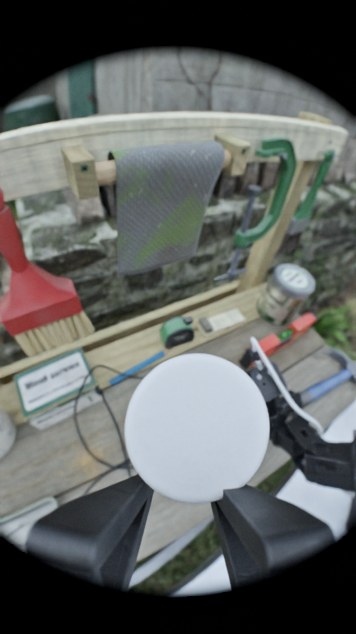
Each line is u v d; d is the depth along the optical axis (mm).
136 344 563
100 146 234
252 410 96
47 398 398
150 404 94
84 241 570
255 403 97
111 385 493
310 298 1487
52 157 220
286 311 579
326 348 565
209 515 370
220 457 91
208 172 264
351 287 1808
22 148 199
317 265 1226
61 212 646
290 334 556
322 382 511
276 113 974
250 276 682
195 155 243
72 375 428
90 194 223
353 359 1349
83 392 416
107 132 226
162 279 781
